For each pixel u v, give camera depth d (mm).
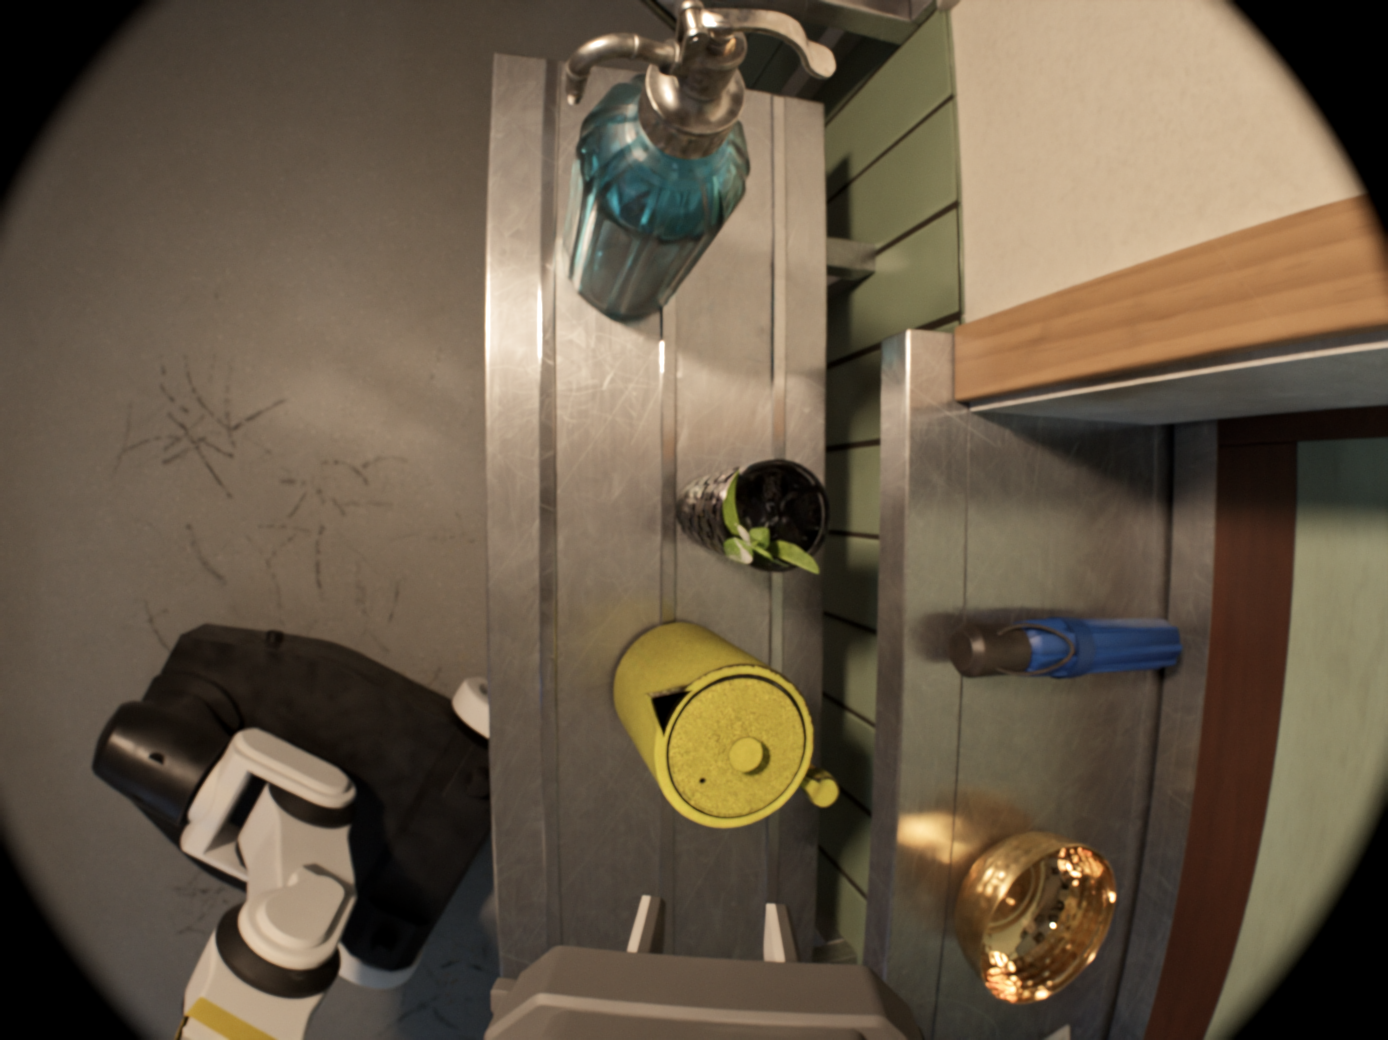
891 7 551
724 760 435
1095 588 579
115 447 1113
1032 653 509
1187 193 337
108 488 1112
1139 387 392
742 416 595
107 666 1120
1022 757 565
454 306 1269
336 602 1233
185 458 1149
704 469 587
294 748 994
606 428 562
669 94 307
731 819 441
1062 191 428
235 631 1107
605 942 580
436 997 1306
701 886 603
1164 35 333
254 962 596
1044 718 570
